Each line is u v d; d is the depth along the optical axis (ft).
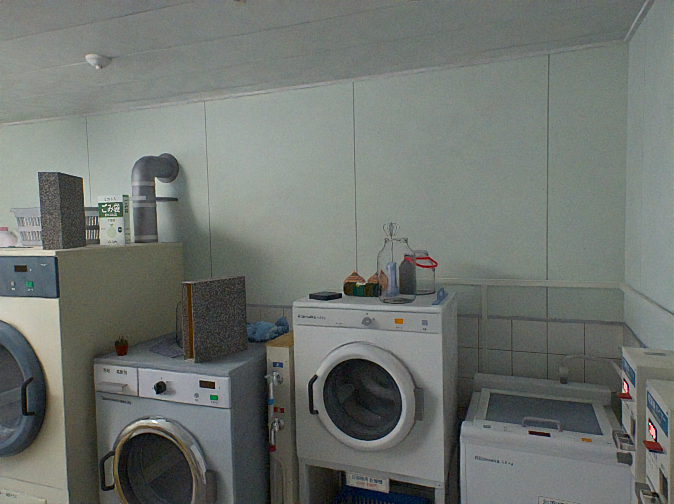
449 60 7.300
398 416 6.201
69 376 6.837
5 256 6.979
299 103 8.502
